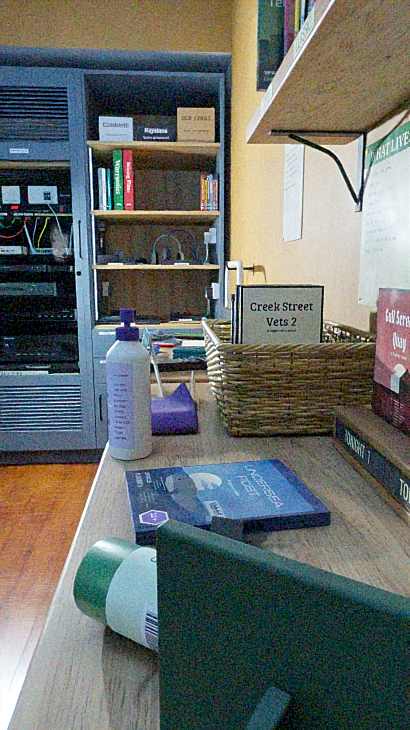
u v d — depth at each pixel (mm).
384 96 701
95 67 2817
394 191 767
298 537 442
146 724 260
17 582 1826
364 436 561
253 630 162
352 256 953
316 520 460
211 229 2984
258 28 740
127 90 2824
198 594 173
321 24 496
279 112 772
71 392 2860
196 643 177
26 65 2789
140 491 502
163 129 2707
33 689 282
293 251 1400
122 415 610
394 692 139
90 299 2777
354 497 520
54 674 292
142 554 318
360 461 571
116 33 2573
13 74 2539
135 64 2777
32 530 2192
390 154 779
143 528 431
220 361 693
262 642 161
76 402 2856
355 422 595
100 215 2791
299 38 565
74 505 2425
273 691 159
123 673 293
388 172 787
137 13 2564
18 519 2289
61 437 2886
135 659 304
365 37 524
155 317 3094
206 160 3039
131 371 601
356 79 639
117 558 318
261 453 645
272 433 708
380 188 818
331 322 964
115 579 306
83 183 2654
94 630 328
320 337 855
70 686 284
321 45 542
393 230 773
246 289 832
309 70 610
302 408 696
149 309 3497
